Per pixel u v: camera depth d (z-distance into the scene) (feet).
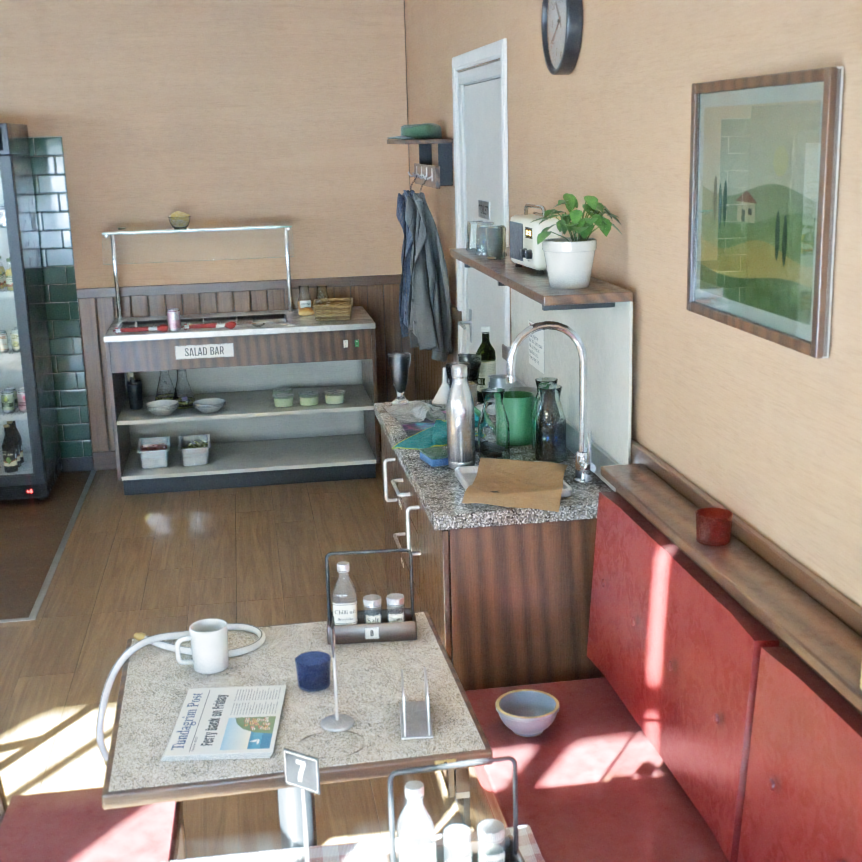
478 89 16.216
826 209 6.623
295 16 21.831
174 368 20.838
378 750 7.347
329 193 22.648
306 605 16.149
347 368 23.401
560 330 10.636
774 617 6.795
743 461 8.149
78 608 16.262
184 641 9.026
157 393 22.060
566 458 11.774
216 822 11.071
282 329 20.847
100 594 16.745
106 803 6.945
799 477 7.327
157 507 20.658
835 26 6.547
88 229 22.111
